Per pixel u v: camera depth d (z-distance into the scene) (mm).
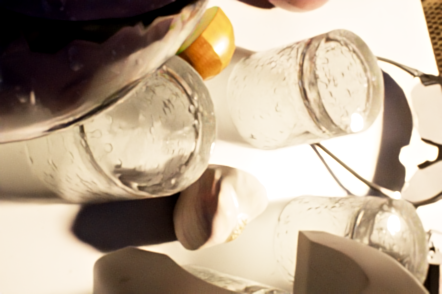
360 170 457
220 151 361
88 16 123
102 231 300
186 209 297
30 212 276
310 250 194
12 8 112
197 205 292
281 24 415
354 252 176
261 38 399
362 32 483
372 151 471
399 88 511
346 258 172
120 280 153
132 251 185
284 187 396
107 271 165
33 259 274
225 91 370
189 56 300
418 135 522
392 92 502
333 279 181
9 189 270
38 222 278
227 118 368
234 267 357
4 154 271
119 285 149
